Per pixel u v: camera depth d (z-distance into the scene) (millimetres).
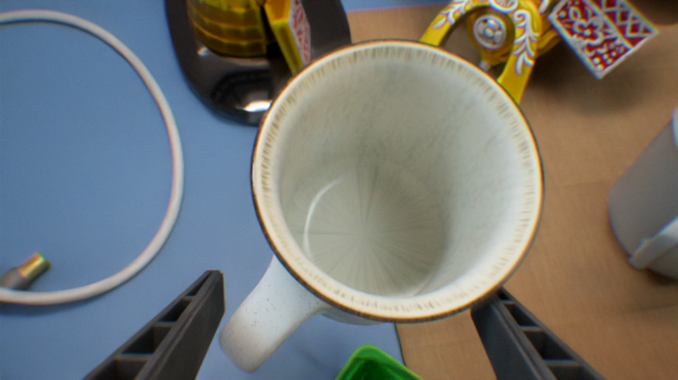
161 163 391
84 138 399
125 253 357
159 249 355
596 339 338
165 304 342
